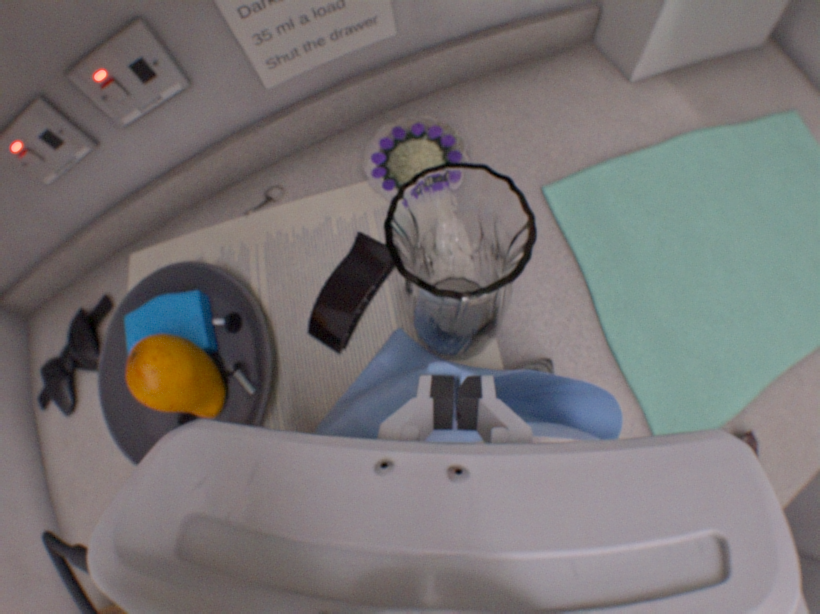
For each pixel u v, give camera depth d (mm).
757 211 330
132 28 232
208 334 361
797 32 346
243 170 433
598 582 64
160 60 271
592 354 327
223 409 357
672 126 383
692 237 337
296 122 402
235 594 64
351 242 397
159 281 389
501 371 165
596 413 240
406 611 55
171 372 277
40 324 444
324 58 355
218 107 357
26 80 216
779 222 320
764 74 386
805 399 263
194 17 259
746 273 314
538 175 388
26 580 249
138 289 383
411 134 423
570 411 258
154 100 303
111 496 351
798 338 279
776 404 272
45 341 433
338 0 299
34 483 347
